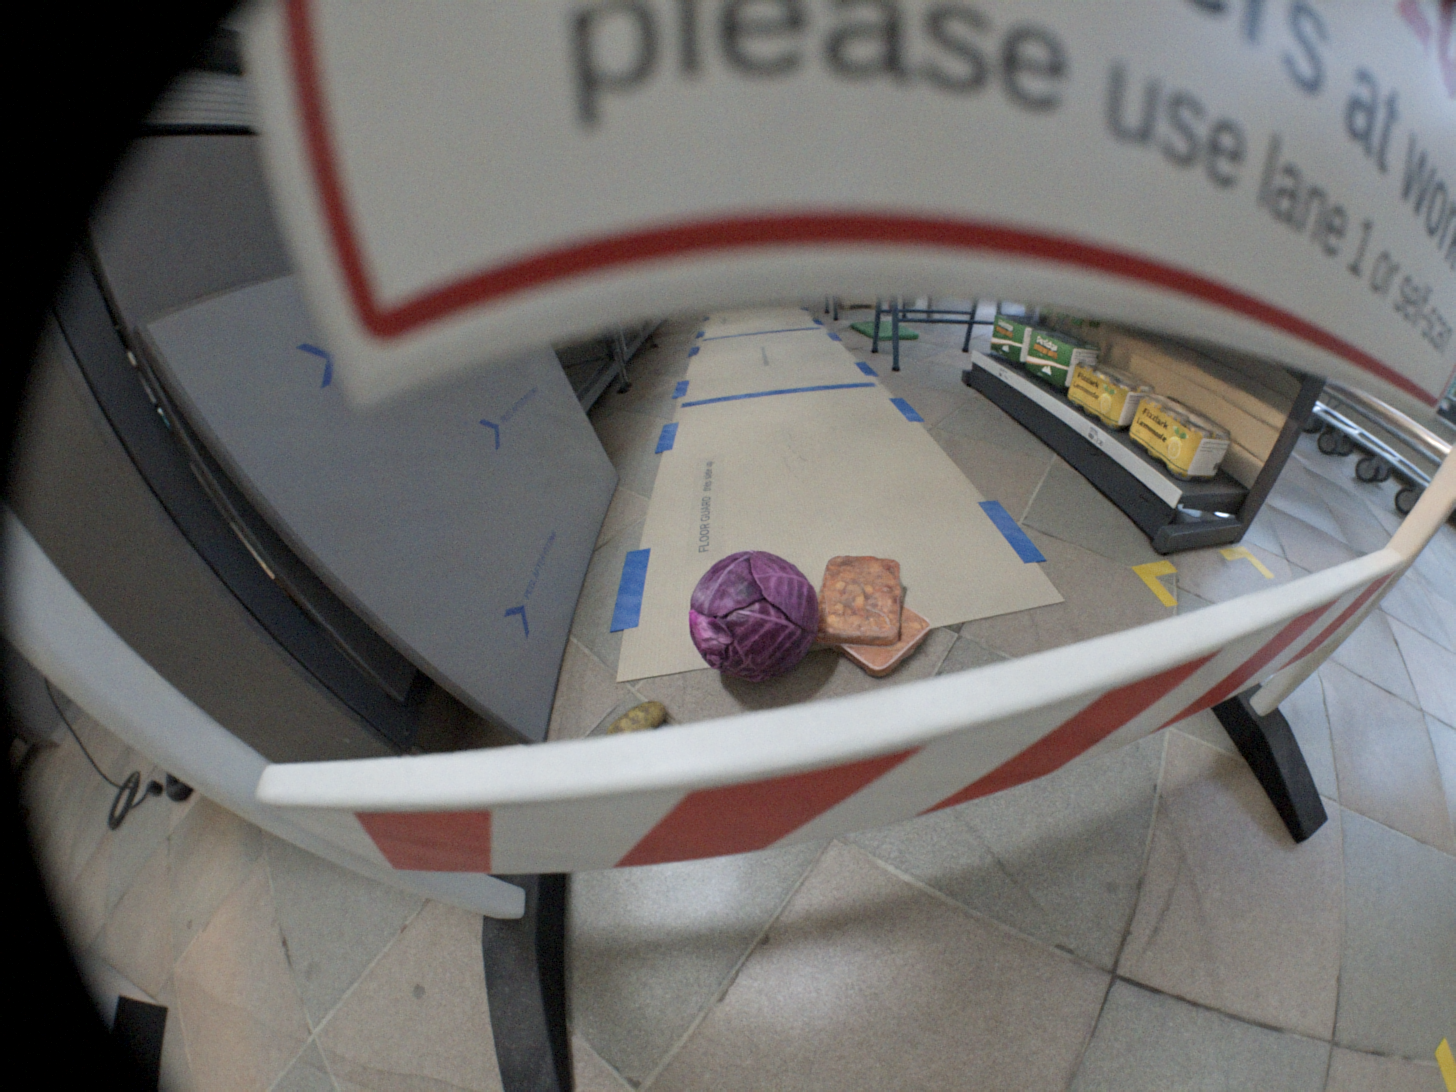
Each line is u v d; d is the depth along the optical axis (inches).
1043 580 27.77
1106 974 12.18
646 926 13.64
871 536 30.80
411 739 13.99
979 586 27.28
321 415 8.66
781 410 48.19
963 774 7.68
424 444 14.27
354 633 11.39
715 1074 9.97
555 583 23.82
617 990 11.69
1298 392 22.55
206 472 4.86
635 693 21.56
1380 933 9.79
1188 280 2.41
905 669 22.91
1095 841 16.11
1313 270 2.31
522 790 4.99
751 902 14.72
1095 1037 10.47
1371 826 13.76
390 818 4.76
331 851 5.33
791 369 60.68
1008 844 16.36
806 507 33.39
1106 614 25.77
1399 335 2.90
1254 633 7.50
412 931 11.20
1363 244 2.05
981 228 2.06
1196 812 16.44
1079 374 36.41
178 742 2.34
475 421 18.15
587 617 25.24
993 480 37.21
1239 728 18.35
